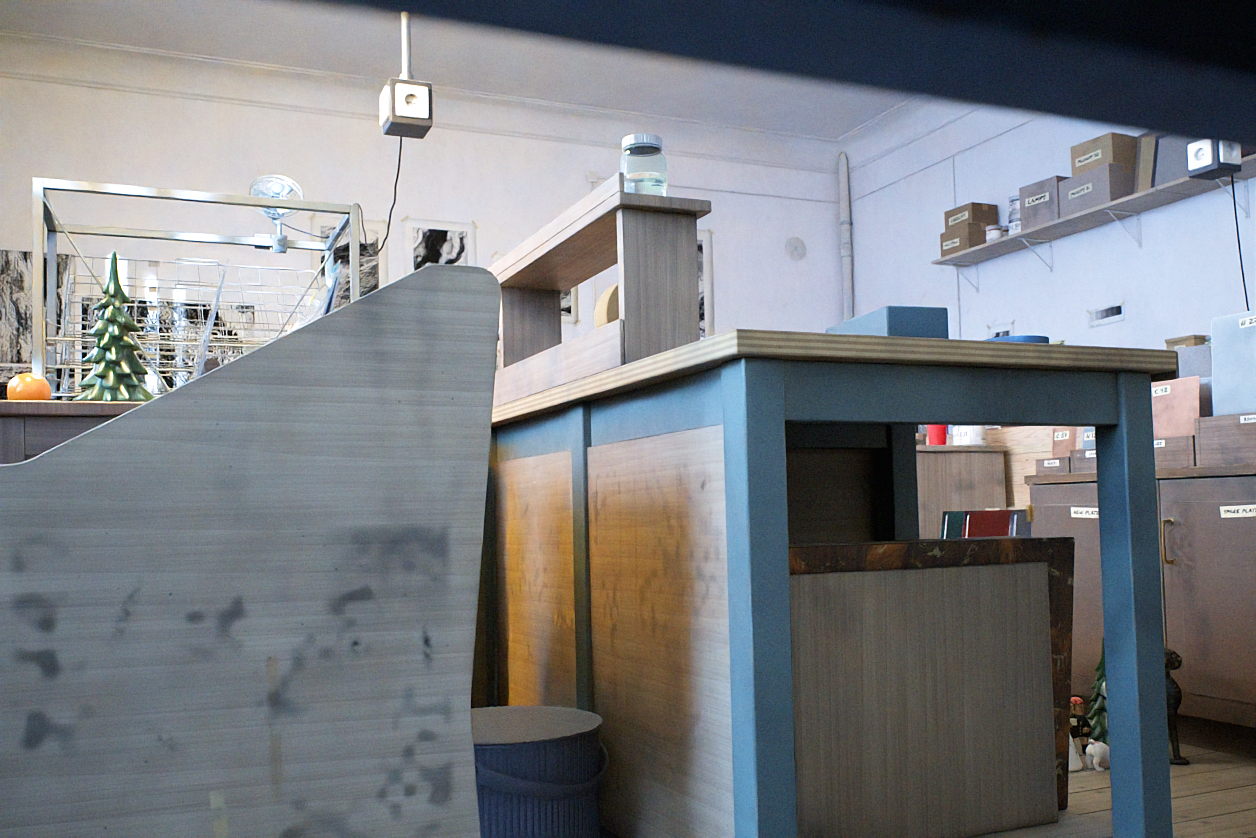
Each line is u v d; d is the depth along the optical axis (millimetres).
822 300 9934
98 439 1188
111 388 2104
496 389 2334
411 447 1320
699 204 1777
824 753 1601
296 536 1263
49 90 7565
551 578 2092
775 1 151
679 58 169
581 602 1926
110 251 7657
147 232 3910
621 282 1745
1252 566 2811
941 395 1540
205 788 1210
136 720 1187
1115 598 1675
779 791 1393
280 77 8062
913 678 1670
